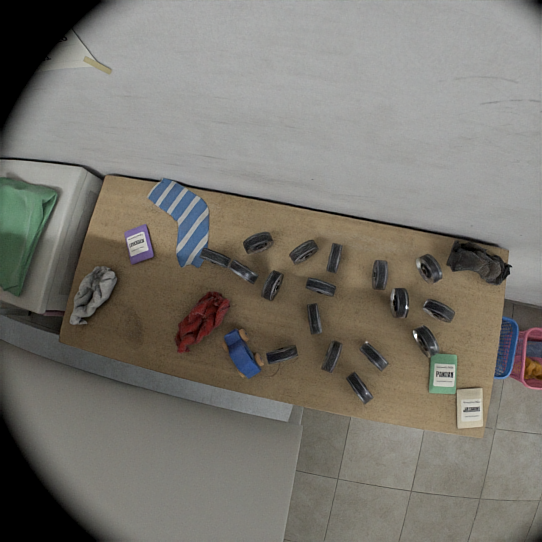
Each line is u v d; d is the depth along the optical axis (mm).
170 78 414
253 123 500
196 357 768
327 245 809
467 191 577
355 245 809
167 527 336
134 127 574
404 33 283
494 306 782
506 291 1411
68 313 786
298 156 582
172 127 555
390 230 814
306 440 1538
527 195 535
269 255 807
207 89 429
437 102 369
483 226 725
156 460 490
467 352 765
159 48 355
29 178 808
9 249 760
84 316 754
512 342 1399
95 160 785
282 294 791
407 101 380
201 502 407
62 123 589
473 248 771
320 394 753
